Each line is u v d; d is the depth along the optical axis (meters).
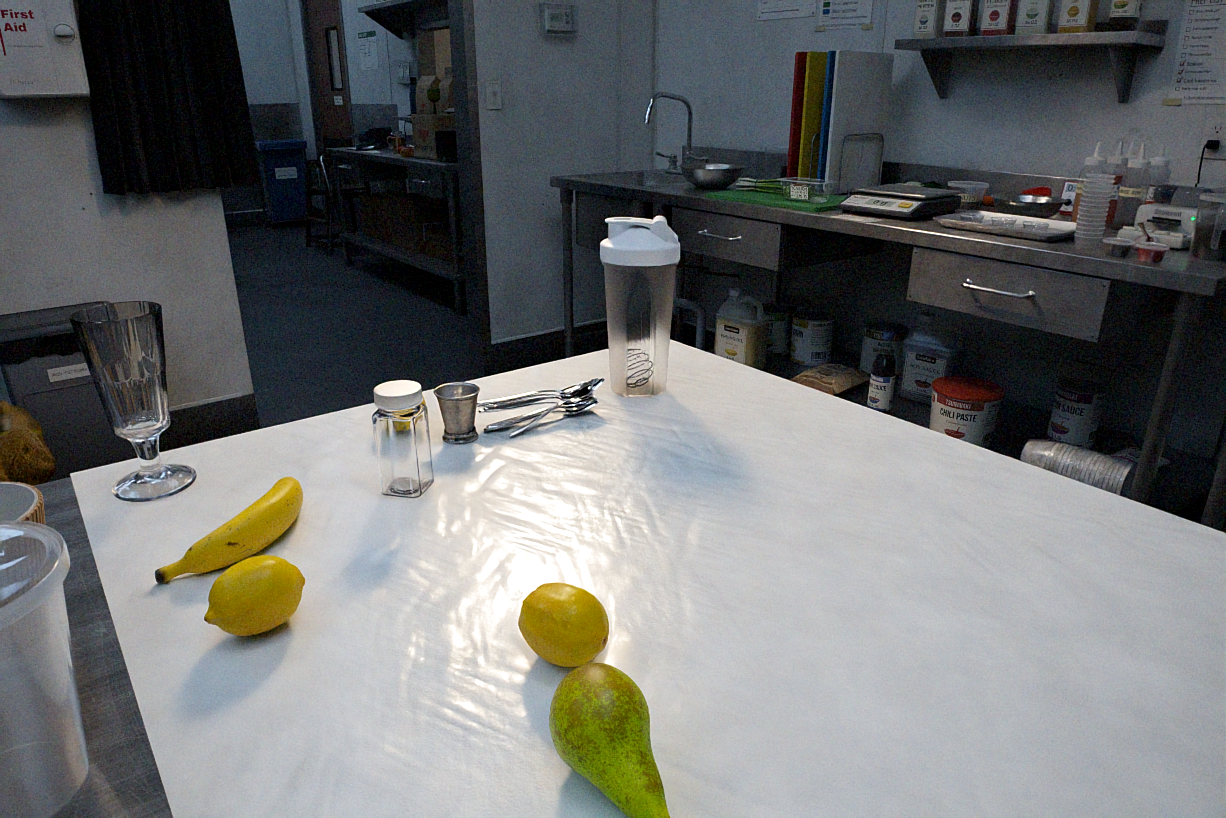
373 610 0.600
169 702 0.505
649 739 0.439
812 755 0.468
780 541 0.695
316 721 0.492
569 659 0.519
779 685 0.525
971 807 0.432
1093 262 1.728
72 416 2.437
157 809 0.429
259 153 7.543
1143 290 1.853
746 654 0.554
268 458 0.848
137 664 0.539
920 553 0.676
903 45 2.547
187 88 2.575
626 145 3.791
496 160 3.397
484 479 0.805
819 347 2.999
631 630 0.579
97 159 2.519
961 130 2.667
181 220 2.723
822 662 0.546
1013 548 0.683
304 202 7.777
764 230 2.469
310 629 0.577
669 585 0.632
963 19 2.409
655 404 0.999
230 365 2.967
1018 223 2.129
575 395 0.954
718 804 0.436
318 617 0.591
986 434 2.301
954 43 2.414
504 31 3.246
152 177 2.599
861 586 0.631
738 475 0.815
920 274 2.081
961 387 2.336
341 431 0.917
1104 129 2.321
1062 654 0.552
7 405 2.194
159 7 2.424
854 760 0.464
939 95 2.667
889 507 0.752
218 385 2.960
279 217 7.684
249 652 0.553
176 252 2.742
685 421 0.948
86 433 2.477
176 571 0.630
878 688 0.522
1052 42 2.194
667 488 0.788
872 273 3.074
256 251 6.602
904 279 2.970
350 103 6.726
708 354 1.190
